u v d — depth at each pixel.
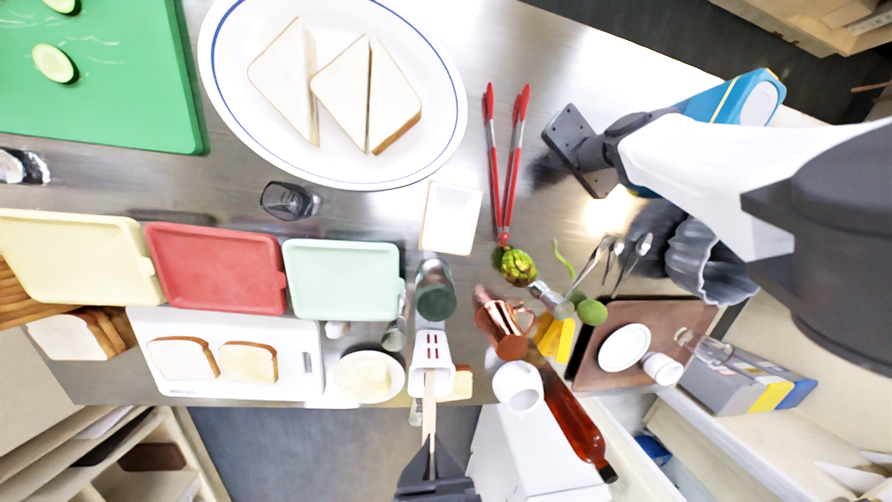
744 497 1.537
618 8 0.995
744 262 0.363
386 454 1.931
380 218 0.341
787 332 1.688
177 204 0.291
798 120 0.385
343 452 1.841
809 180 0.063
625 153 0.213
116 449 1.095
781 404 1.509
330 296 0.310
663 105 0.340
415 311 0.408
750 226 0.093
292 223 0.324
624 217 0.403
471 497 0.121
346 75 0.240
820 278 0.068
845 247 0.058
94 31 0.213
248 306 0.296
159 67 0.232
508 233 0.380
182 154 0.272
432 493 0.126
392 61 0.242
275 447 1.708
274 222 0.319
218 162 0.282
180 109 0.248
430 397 0.334
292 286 0.290
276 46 0.222
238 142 0.278
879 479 1.004
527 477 1.081
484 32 0.275
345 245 0.281
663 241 0.437
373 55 0.237
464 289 0.406
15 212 0.214
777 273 0.091
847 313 0.066
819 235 0.062
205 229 0.250
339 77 0.240
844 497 1.026
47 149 0.248
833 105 1.345
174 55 0.230
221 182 0.291
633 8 1.003
